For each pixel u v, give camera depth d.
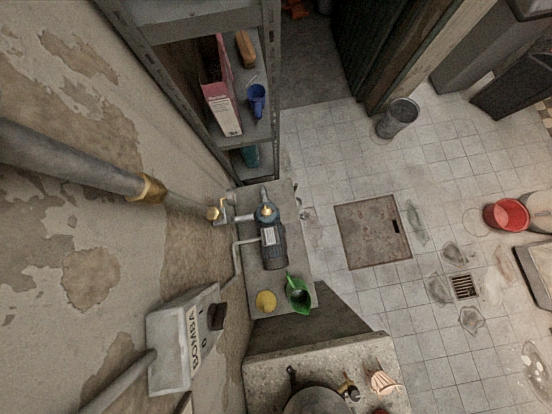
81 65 0.228
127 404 0.207
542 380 1.285
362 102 1.732
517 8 1.126
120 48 0.305
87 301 0.186
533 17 1.114
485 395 1.278
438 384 1.298
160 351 0.240
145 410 0.228
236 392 0.531
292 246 0.903
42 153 0.136
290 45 1.884
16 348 0.133
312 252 1.493
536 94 1.372
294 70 1.825
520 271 1.420
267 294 0.839
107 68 0.269
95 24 0.262
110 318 0.206
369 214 1.537
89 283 0.191
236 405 0.514
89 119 0.225
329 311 0.890
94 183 0.183
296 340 0.703
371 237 1.502
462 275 1.427
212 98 0.499
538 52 1.243
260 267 0.889
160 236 0.319
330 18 1.933
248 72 0.745
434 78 1.714
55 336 0.156
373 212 1.539
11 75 0.159
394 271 1.447
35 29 0.184
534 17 1.115
